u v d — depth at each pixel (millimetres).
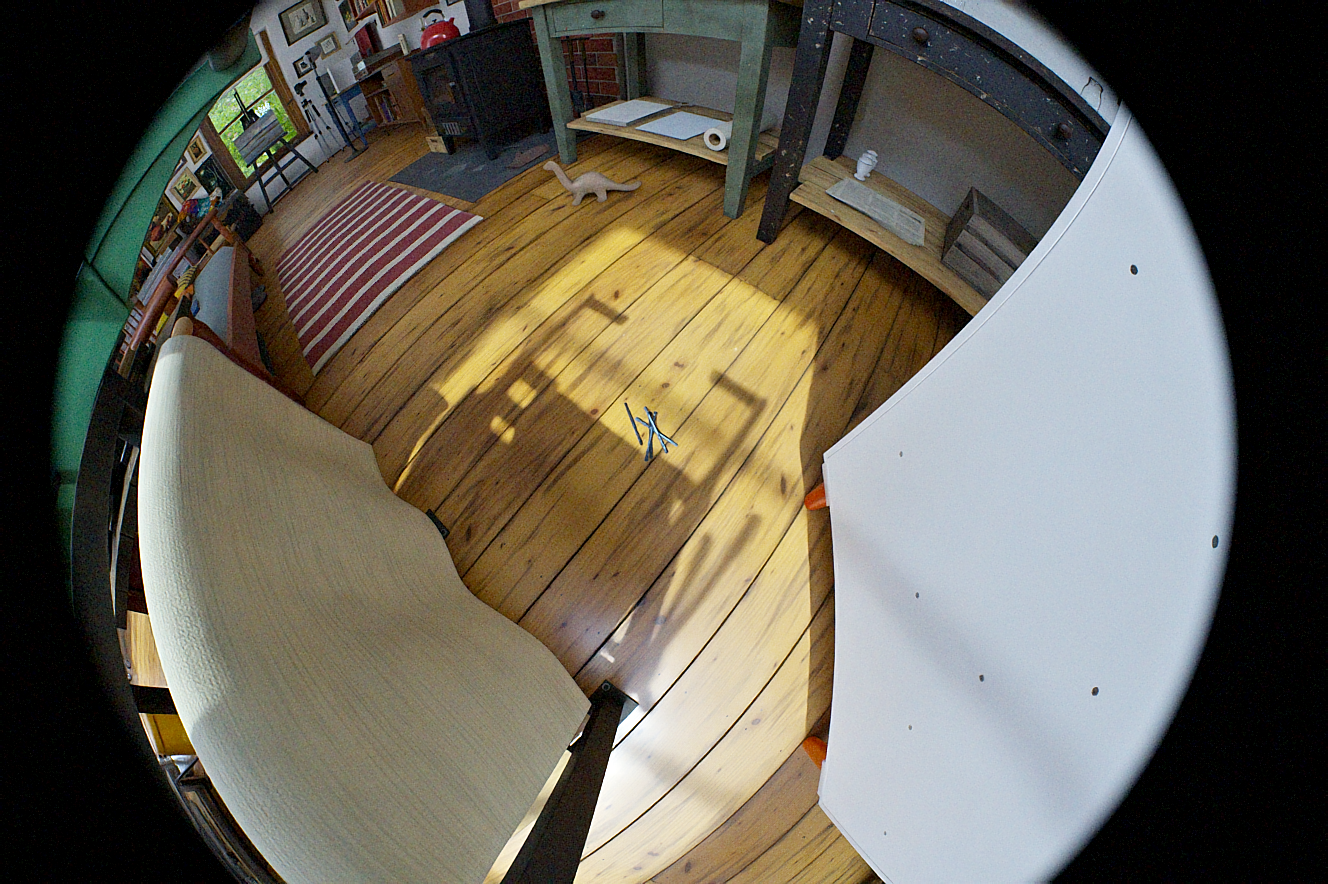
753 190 1077
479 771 101
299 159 1777
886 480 369
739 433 740
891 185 833
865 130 794
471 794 86
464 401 792
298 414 239
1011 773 86
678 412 761
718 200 1047
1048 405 141
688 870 401
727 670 579
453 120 1069
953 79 229
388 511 257
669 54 909
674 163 1159
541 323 866
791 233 979
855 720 340
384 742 78
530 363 820
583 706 248
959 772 140
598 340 835
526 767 128
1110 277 62
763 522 674
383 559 210
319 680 78
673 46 862
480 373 818
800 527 667
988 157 523
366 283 993
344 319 934
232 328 539
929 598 267
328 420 798
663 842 438
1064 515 124
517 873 118
